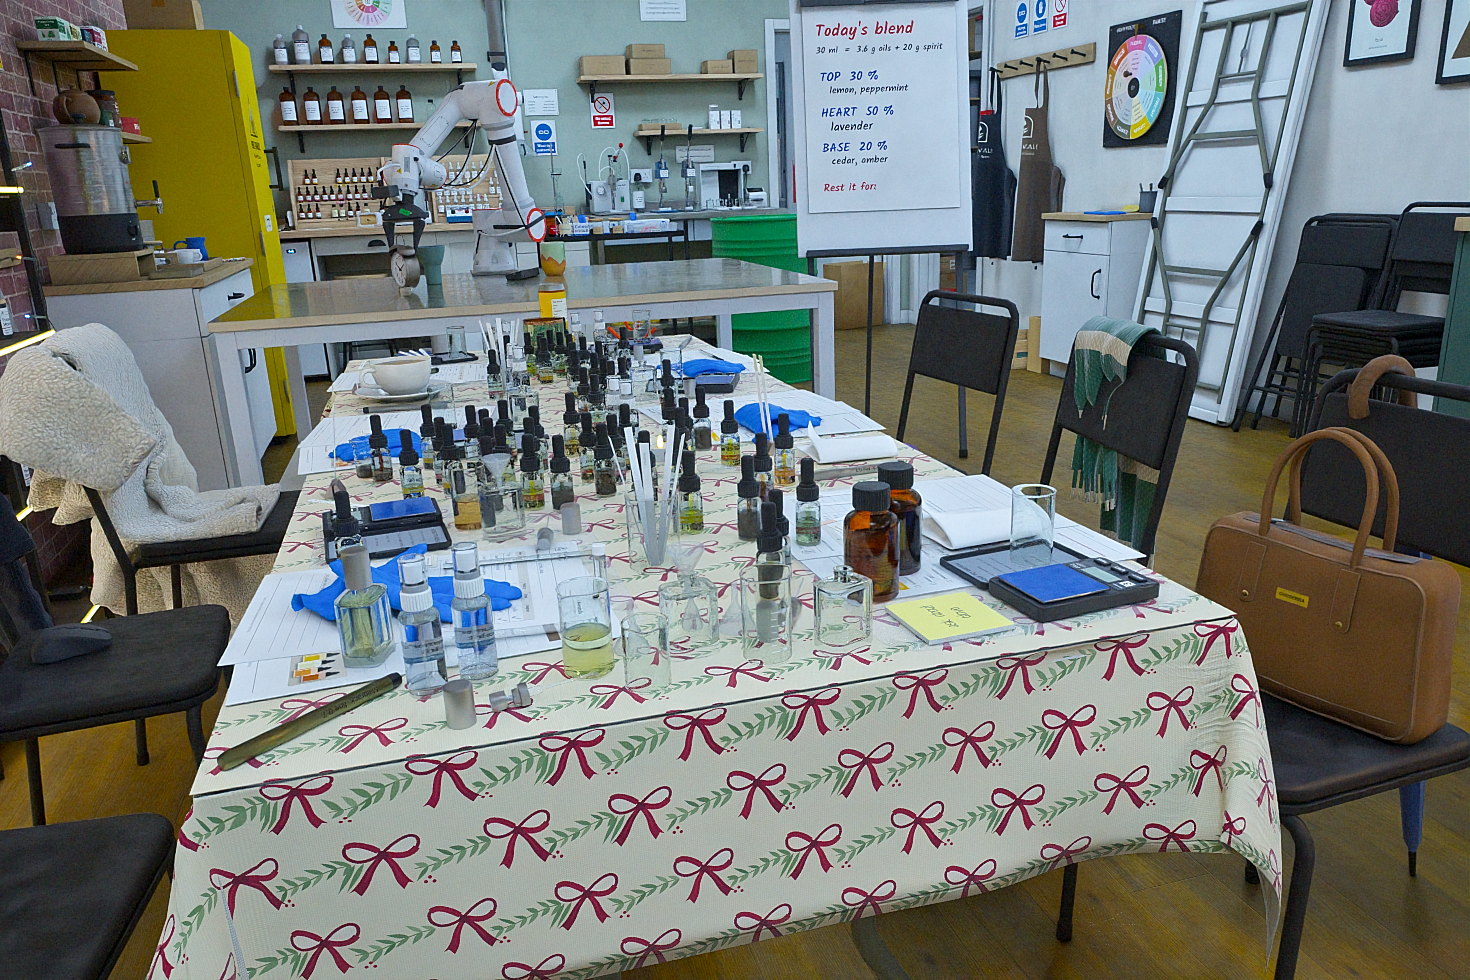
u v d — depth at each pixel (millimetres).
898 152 4105
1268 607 1286
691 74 6986
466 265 6589
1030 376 5846
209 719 2346
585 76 6805
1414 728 1183
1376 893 1648
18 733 1418
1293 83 4240
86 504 2228
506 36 6796
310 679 802
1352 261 4079
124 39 4310
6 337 2544
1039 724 835
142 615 1733
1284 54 4317
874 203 4121
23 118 3468
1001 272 6762
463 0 6690
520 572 1007
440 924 734
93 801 2041
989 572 956
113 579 2324
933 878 840
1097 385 1891
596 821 745
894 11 4057
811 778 789
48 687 1487
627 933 777
